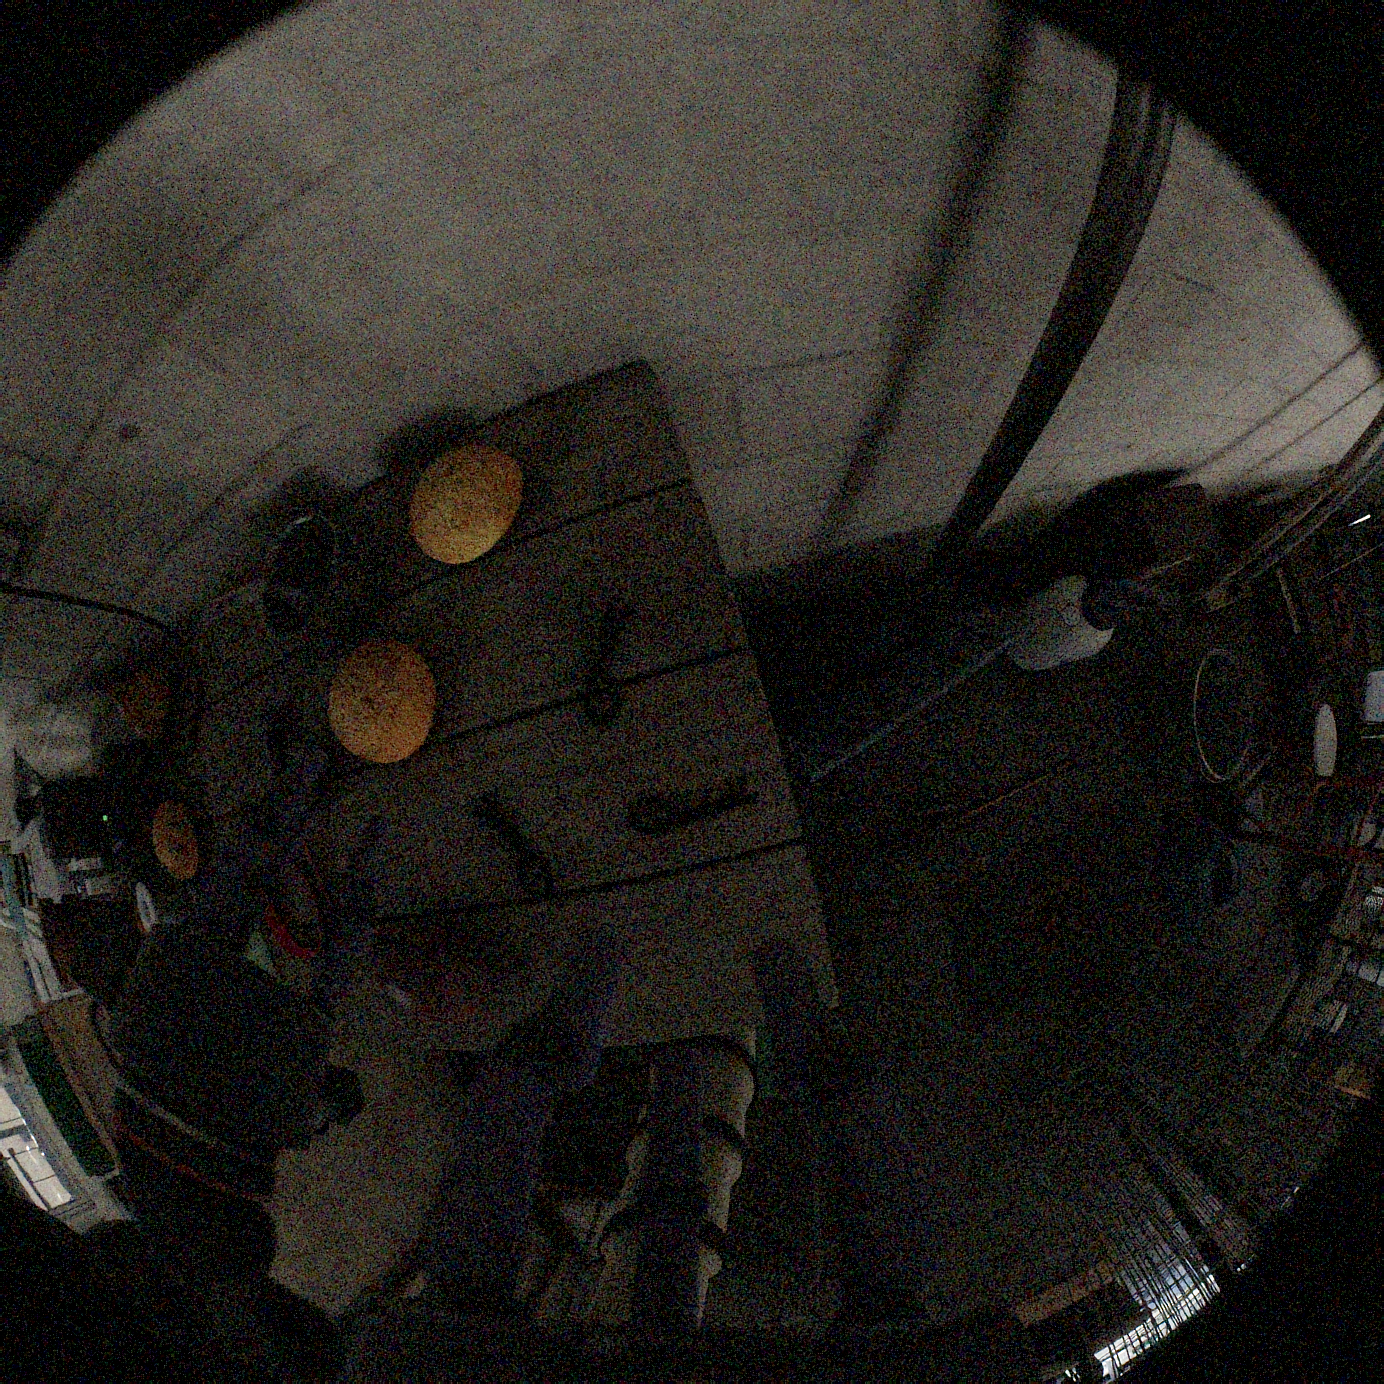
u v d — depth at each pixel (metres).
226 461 0.206
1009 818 0.915
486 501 0.244
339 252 0.120
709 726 0.246
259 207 0.072
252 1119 0.076
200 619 0.333
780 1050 0.084
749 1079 0.581
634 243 0.172
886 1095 0.062
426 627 0.278
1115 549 0.619
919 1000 0.927
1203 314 0.135
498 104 0.074
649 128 0.102
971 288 0.206
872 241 0.177
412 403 0.242
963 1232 0.803
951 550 0.408
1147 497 0.513
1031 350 0.266
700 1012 0.239
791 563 0.740
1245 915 0.698
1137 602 0.562
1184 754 0.671
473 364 0.230
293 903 0.294
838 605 1.007
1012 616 0.659
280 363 0.164
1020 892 0.894
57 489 0.117
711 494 0.472
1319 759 0.494
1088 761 0.880
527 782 0.262
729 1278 0.933
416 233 0.129
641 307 0.220
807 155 0.119
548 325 0.218
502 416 0.284
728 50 0.058
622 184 0.134
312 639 0.259
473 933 0.264
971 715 0.944
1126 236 0.067
